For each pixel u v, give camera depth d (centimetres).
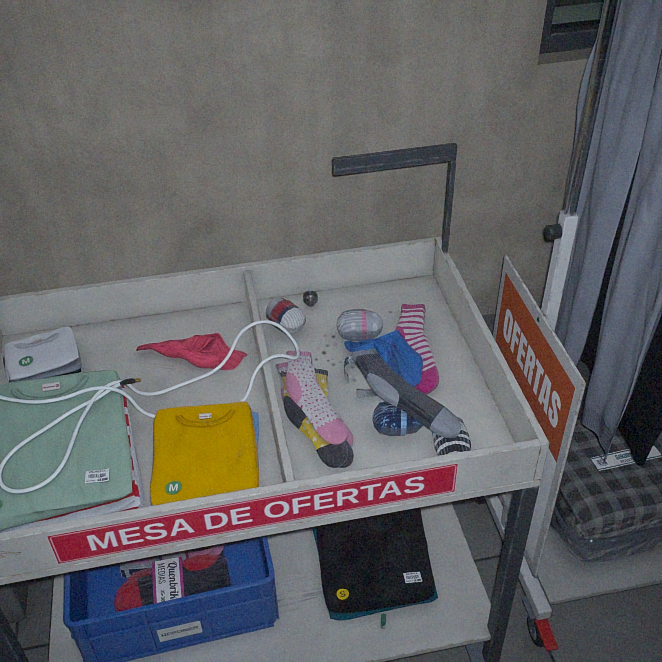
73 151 158.0
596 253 152.3
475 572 180.0
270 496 124.3
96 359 159.5
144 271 179.1
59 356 154.8
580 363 227.6
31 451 131.3
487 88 166.9
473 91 166.7
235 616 166.3
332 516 131.0
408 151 150.8
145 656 167.0
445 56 160.6
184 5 144.6
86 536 121.7
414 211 183.0
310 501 127.0
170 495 128.8
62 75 148.3
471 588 177.1
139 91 153.0
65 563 124.9
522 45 162.3
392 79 161.4
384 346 146.7
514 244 195.0
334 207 178.1
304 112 162.2
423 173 177.0
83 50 146.2
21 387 142.4
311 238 182.2
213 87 155.3
